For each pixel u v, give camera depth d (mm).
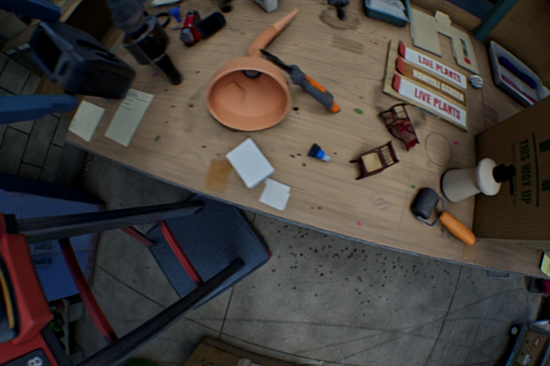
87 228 494
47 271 826
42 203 790
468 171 324
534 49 348
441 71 439
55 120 1059
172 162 440
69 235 443
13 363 104
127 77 208
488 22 394
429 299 1134
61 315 999
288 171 423
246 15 512
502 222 287
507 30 371
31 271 190
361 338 1121
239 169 402
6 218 247
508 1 284
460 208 388
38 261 761
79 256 1116
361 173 415
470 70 445
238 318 1189
